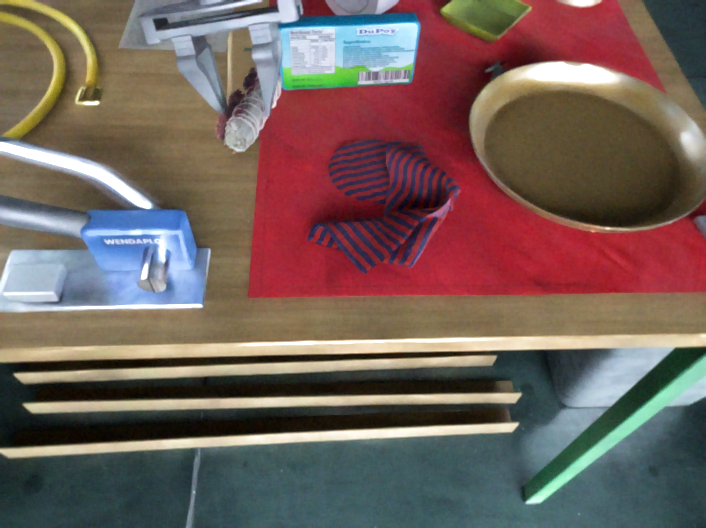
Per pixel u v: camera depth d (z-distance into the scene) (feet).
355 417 3.914
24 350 1.507
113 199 1.805
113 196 1.812
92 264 1.643
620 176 1.913
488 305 1.637
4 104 2.031
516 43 2.361
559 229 1.803
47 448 3.597
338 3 2.370
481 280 1.681
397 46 2.040
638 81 2.087
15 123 1.980
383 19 1.976
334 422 3.888
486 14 2.435
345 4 2.376
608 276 1.707
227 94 2.112
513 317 1.617
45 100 1.996
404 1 2.506
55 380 3.957
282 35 1.948
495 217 1.822
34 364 4.044
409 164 1.775
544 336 1.586
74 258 1.653
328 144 1.981
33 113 1.956
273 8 1.800
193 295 1.598
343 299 1.629
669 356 2.111
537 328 1.600
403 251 1.686
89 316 1.566
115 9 2.386
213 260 1.688
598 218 1.804
